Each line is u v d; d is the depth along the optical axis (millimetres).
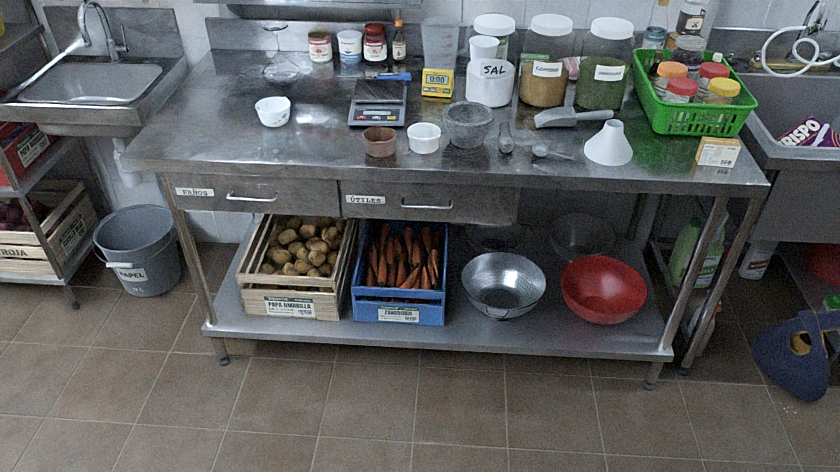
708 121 1587
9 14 2075
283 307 2032
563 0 1930
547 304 2126
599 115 1647
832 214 1679
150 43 2092
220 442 1929
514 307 2088
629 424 1988
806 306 2410
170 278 2425
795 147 1620
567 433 1962
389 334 2014
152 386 2091
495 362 2181
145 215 2461
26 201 2042
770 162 1569
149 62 2088
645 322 2064
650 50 1821
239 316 2070
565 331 2030
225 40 2044
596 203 2415
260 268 2136
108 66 2074
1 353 2191
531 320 2067
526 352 1990
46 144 2183
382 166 1509
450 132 1545
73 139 2275
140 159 1534
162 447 1910
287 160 1527
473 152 1563
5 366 2146
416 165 1514
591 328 2041
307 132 1634
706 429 1975
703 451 1914
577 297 2132
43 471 1842
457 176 1505
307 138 1610
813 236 1730
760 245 2411
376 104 1706
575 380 2123
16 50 1955
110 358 2180
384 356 2198
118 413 2004
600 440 1943
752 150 1647
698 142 1612
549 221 2484
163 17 2031
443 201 1573
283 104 1676
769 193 1733
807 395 2015
